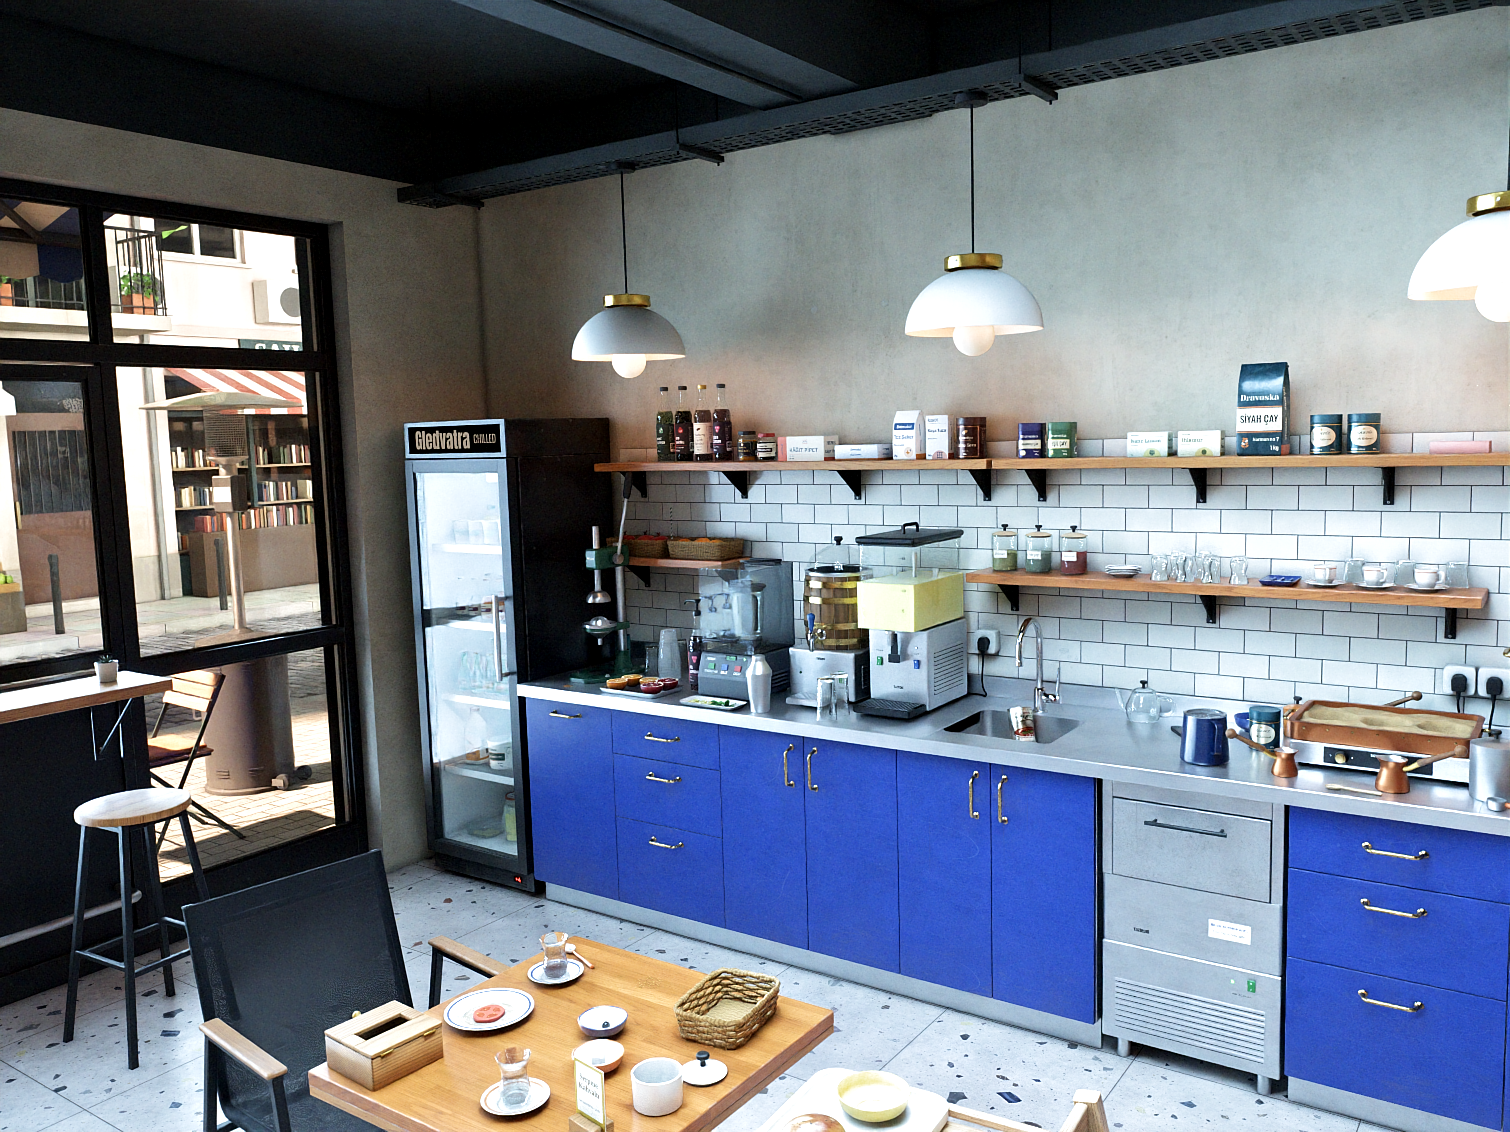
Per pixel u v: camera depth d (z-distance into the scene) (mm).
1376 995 3085
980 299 3526
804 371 4593
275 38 4186
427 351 5302
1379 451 3418
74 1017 3821
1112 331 3913
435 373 5343
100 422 4263
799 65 3565
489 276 5495
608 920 4655
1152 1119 3226
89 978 4272
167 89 4311
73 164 4059
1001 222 4087
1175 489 3843
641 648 5186
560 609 4938
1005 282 3576
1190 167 3724
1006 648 4231
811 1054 3612
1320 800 3074
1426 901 2996
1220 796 3278
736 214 4695
